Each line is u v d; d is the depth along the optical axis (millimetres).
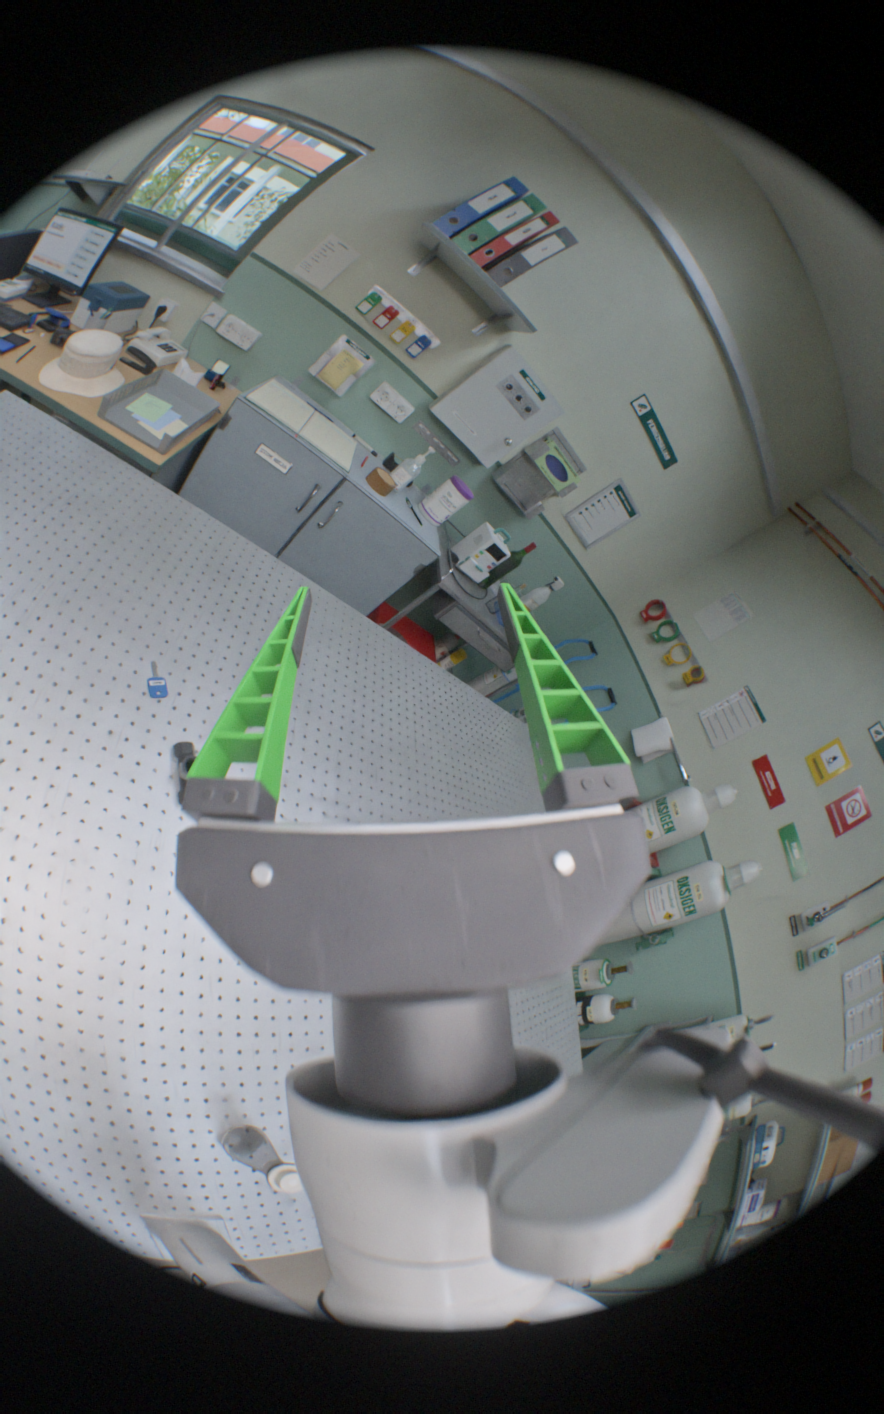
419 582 1995
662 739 1655
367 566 1371
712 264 620
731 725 1489
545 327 1019
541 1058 79
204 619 585
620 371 1133
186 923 357
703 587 1858
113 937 277
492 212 546
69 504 423
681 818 1293
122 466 533
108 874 312
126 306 579
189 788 109
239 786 112
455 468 1515
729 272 620
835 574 1253
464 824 115
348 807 656
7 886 201
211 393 979
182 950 333
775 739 1306
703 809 1273
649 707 1849
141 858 355
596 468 1505
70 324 487
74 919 251
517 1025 648
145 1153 110
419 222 671
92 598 426
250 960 76
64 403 486
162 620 518
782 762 1245
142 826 383
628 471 1505
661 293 813
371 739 774
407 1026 65
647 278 773
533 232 567
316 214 593
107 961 255
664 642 1927
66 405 491
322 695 730
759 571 1617
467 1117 79
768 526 1633
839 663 1155
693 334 928
